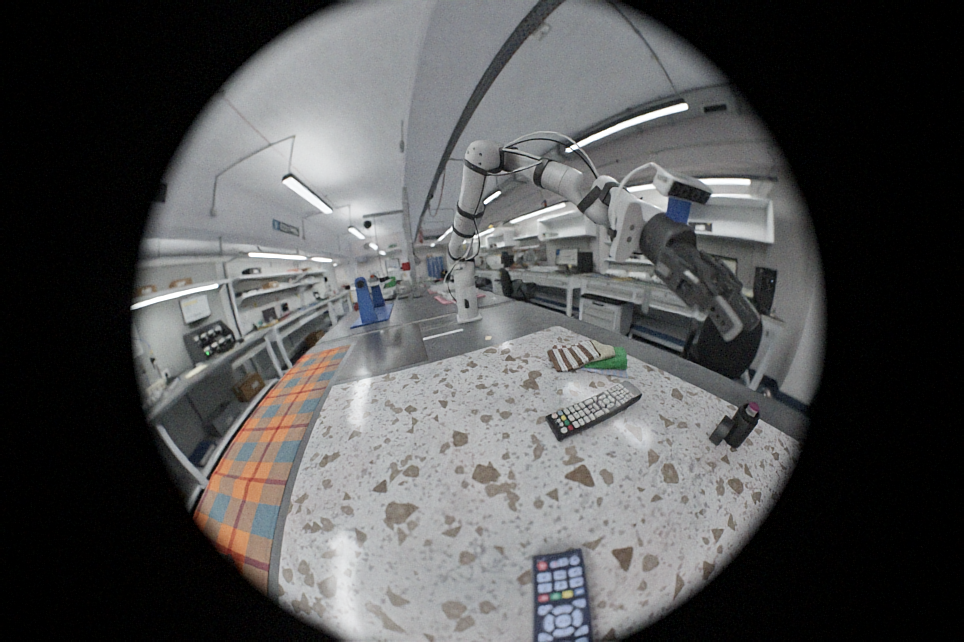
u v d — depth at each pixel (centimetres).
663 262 11.7
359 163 185.2
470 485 17.2
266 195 129.3
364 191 285.3
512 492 15.7
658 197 131.9
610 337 49.7
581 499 12.8
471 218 50.1
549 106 113.0
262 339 118.1
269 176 99.5
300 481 12.6
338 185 222.6
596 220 28.3
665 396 22.4
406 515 12.8
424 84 46.9
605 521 9.2
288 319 171.9
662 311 167.7
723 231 68.5
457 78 46.0
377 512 12.4
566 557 6.3
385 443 23.3
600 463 16.5
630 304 181.3
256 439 15.4
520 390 34.3
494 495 15.6
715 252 85.3
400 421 28.2
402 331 74.6
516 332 62.7
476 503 14.8
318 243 372.7
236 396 78.8
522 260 361.4
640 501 9.4
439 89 53.2
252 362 129.7
